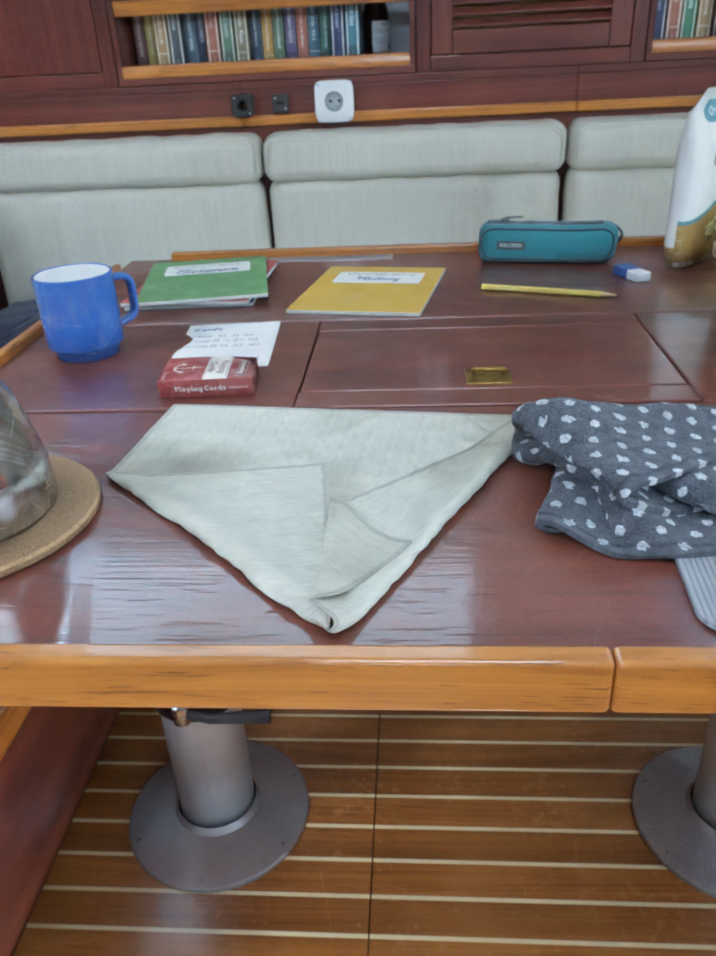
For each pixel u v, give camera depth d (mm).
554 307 974
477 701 425
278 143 1720
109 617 479
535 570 501
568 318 934
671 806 1162
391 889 1090
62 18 1719
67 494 599
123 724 1381
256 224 1821
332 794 1232
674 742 1291
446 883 1094
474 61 1711
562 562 507
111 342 877
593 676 412
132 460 658
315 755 1301
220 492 602
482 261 1192
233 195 1789
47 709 1060
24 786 996
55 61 1760
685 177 1049
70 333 852
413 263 1201
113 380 824
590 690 417
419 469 618
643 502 516
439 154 1703
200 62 1831
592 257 1138
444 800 1213
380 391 765
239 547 517
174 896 1095
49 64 1764
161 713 1054
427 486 594
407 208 1772
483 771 1257
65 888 1114
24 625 476
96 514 586
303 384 791
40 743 1039
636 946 1007
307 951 1021
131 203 1808
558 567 502
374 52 1885
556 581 490
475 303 1004
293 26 1784
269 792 1215
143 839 1164
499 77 1719
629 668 408
